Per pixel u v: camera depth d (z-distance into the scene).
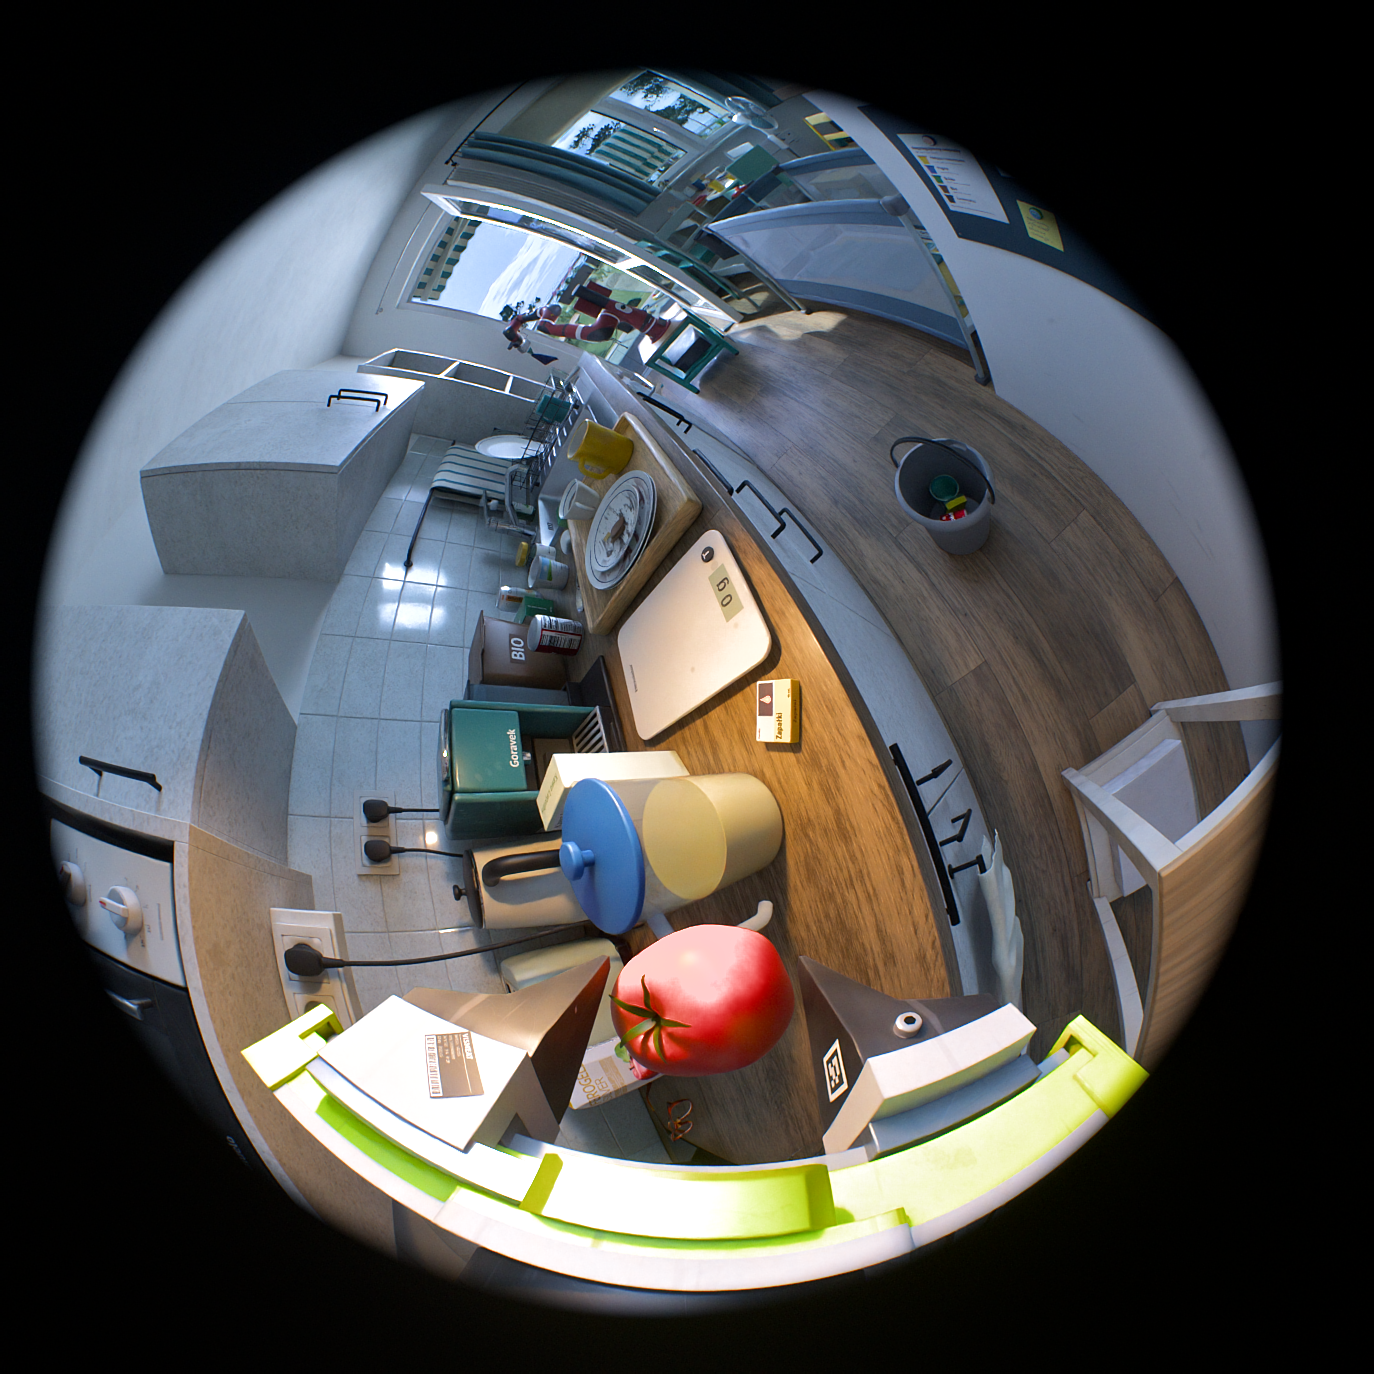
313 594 0.579
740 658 0.323
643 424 0.541
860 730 0.242
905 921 0.186
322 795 0.433
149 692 0.105
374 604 0.673
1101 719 0.414
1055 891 0.438
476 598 0.865
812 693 0.279
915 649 0.908
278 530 0.435
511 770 0.402
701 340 1.456
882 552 0.991
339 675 0.551
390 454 0.764
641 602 0.496
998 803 0.654
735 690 0.349
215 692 0.183
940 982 0.147
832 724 0.262
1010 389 0.438
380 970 0.341
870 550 1.027
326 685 0.524
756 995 0.073
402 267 0.778
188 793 0.123
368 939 0.360
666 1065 0.066
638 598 0.503
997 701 0.690
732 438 1.569
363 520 0.720
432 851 0.492
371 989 0.311
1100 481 0.318
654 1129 0.348
